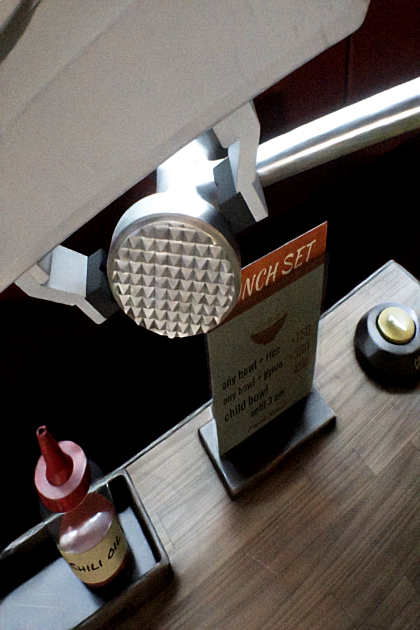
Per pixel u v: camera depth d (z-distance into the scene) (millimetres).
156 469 396
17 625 315
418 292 491
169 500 377
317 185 963
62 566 343
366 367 429
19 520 618
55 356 764
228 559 341
